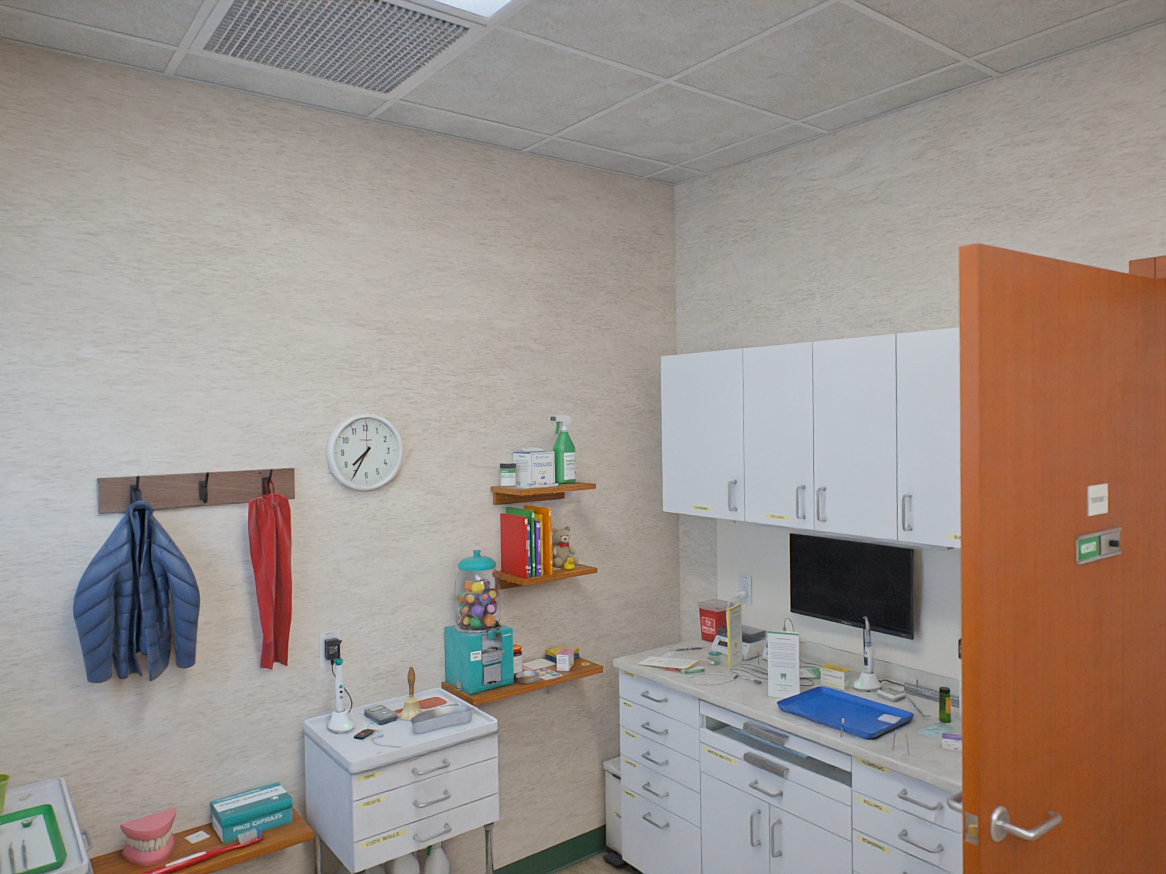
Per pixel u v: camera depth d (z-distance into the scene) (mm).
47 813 2022
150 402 2353
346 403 2708
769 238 3193
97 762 2280
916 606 2725
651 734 2977
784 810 2500
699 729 2789
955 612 2618
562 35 2161
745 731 2751
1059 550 1737
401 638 2835
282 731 2589
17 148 2157
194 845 2329
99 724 2282
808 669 2919
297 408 2610
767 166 3192
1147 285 1988
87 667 2196
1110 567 1882
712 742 2732
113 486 2282
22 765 2174
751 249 3267
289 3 1959
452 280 2944
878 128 2805
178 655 2328
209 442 2451
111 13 2005
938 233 2644
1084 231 2302
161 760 2378
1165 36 2136
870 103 2678
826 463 2627
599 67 2365
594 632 3356
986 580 1566
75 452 2242
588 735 3341
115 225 2296
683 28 2133
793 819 2470
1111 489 1882
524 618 3145
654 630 3559
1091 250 2289
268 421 2555
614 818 3314
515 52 2258
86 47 2185
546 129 2872
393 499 2812
